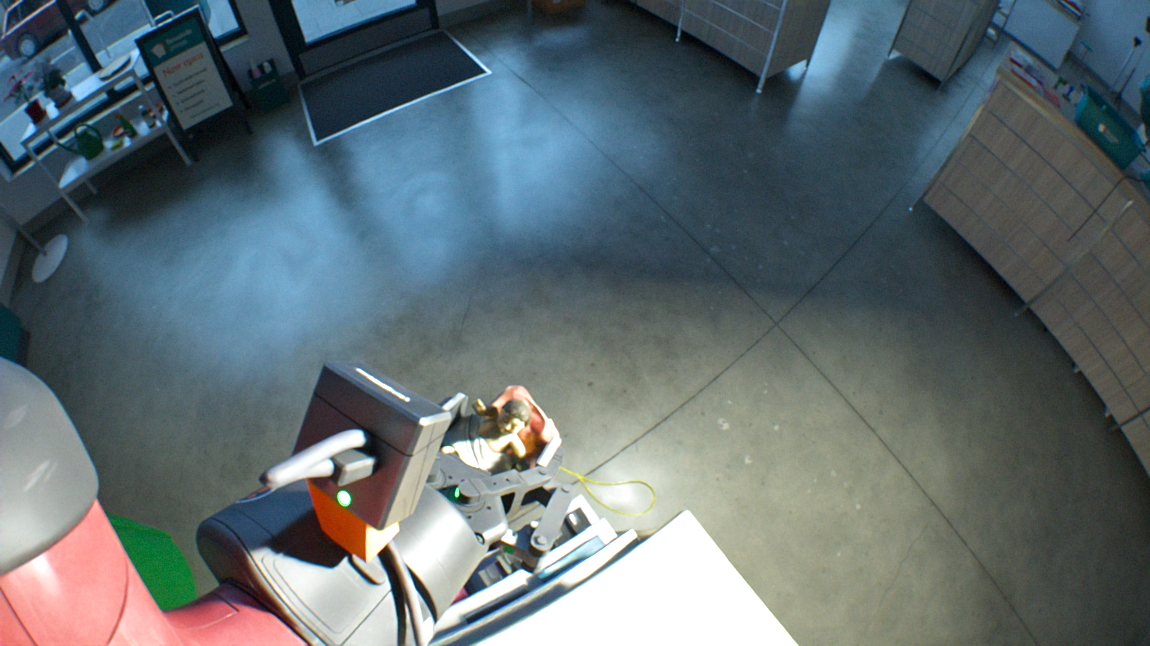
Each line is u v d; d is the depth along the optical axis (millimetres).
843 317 1535
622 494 1199
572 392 1434
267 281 1751
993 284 1529
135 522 905
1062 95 1068
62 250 1855
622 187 2048
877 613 786
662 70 2715
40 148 1853
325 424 123
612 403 1401
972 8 2100
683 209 1948
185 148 2443
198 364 1472
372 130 2406
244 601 96
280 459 1255
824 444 1221
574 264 1779
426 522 169
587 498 1197
